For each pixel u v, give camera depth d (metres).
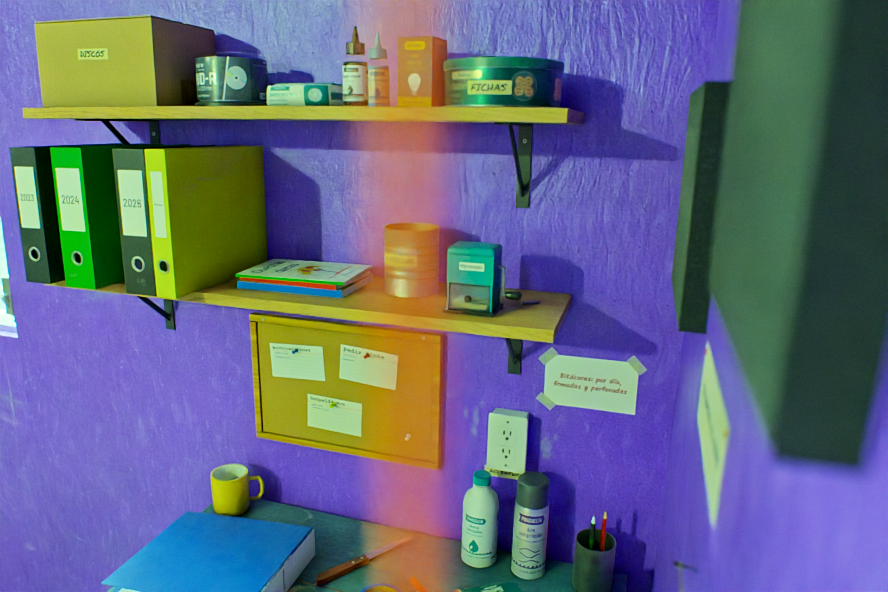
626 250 1.149
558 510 1.307
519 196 1.180
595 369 1.215
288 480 1.500
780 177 0.276
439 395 1.309
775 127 0.304
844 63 0.209
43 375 1.670
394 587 1.190
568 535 1.313
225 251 1.234
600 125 1.114
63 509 1.770
